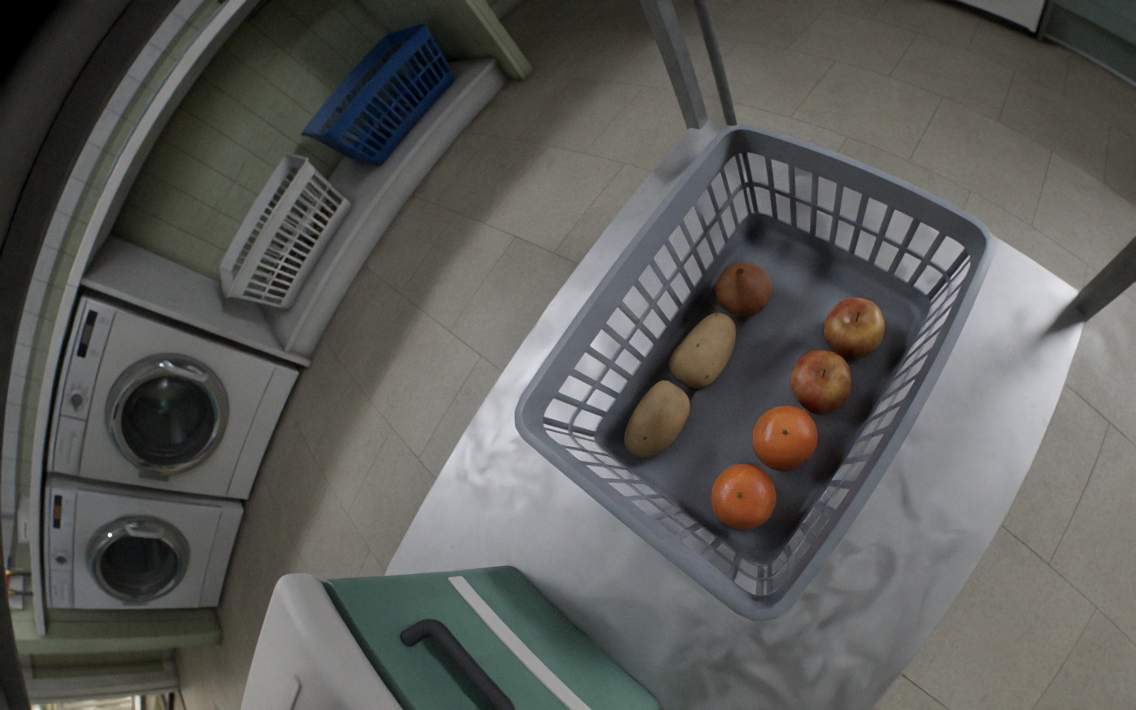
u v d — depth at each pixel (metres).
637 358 0.547
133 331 0.740
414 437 1.035
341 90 1.102
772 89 0.835
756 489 0.441
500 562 0.625
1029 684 0.472
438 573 0.471
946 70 0.663
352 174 1.301
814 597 0.463
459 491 0.675
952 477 0.423
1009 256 0.418
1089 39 0.418
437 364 1.047
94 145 0.549
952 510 0.417
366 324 1.214
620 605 0.548
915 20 0.704
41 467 0.560
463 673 0.320
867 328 0.433
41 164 0.085
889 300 0.477
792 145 0.388
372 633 0.314
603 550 0.569
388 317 1.172
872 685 0.416
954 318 0.305
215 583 1.369
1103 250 0.494
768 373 0.524
